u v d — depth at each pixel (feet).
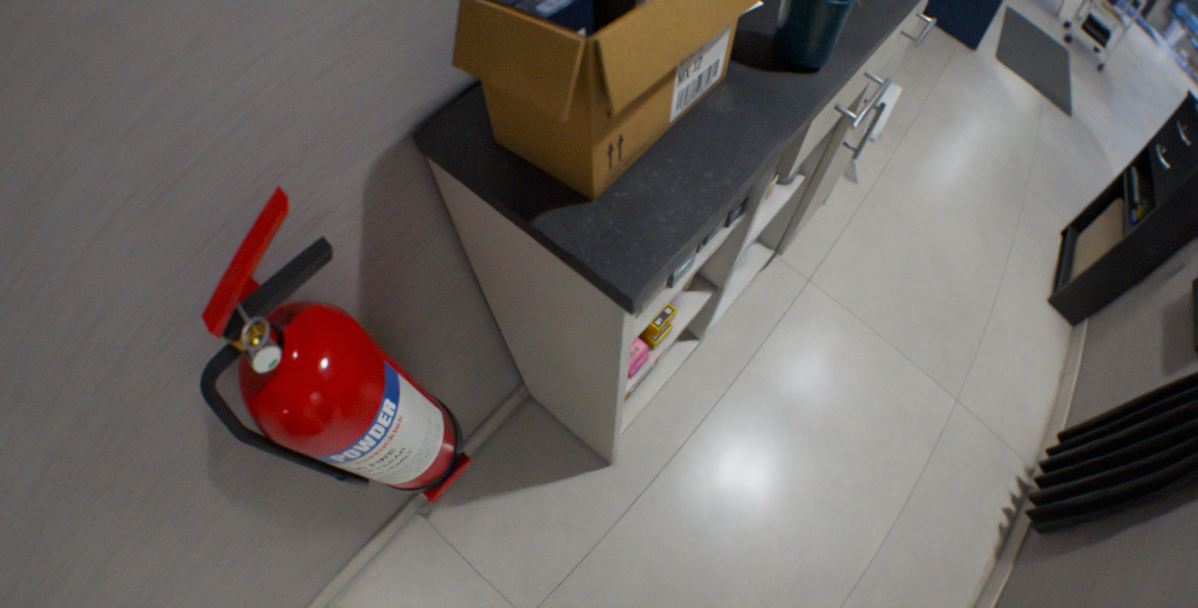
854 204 5.206
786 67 1.718
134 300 1.012
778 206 3.427
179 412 1.353
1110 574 2.035
